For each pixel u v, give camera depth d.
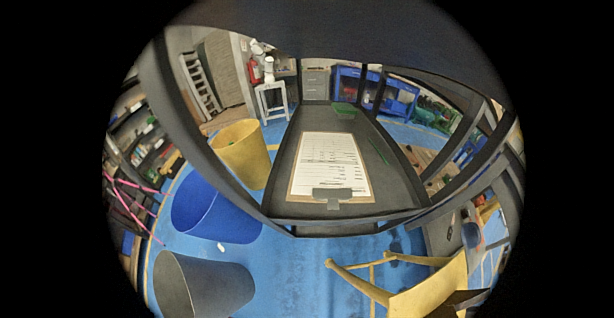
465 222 0.331
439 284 0.066
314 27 0.081
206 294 0.119
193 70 0.897
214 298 0.133
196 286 0.110
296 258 0.530
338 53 0.278
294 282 0.439
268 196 0.252
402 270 0.417
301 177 0.303
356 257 0.522
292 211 0.246
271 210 0.246
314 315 0.306
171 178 0.843
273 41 0.126
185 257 0.165
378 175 0.310
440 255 0.279
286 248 0.565
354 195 0.267
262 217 0.177
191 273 0.130
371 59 0.275
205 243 0.503
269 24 0.056
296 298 0.376
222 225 0.307
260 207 0.209
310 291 0.407
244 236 0.461
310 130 0.467
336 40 0.138
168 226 0.478
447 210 0.285
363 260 0.506
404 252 0.491
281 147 0.352
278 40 0.125
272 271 0.471
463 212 0.366
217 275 0.229
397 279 0.388
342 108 0.512
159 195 0.673
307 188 0.281
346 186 0.284
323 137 0.424
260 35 0.083
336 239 0.600
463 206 0.416
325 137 0.424
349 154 0.362
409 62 0.140
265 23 0.051
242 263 0.476
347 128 0.484
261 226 0.623
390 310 0.071
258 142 0.579
